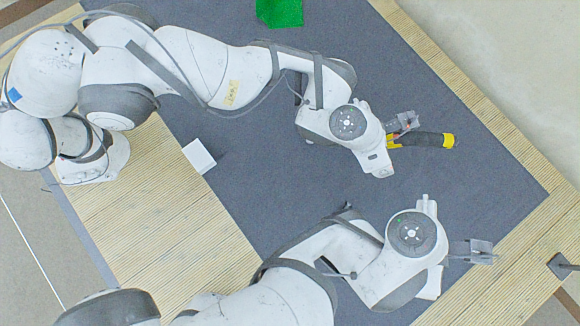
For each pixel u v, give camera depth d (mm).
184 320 571
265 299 335
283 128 1085
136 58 512
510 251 1012
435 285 574
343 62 682
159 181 1025
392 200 1037
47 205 1698
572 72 963
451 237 1015
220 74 524
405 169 1065
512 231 1028
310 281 391
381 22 1204
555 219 1043
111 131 1010
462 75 1162
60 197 1004
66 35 525
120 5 539
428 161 1075
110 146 951
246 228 998
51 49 501
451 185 1057
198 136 1066
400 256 475
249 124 1084
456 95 1140
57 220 1681
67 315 306
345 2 1221
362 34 1188
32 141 665
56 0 2011
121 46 510
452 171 1069
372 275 509
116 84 490
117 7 536
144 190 1017
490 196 1053
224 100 553
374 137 663
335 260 559
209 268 966
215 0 1201
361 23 1200
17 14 1938
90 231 979
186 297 943
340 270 558
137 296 337
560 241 1026
